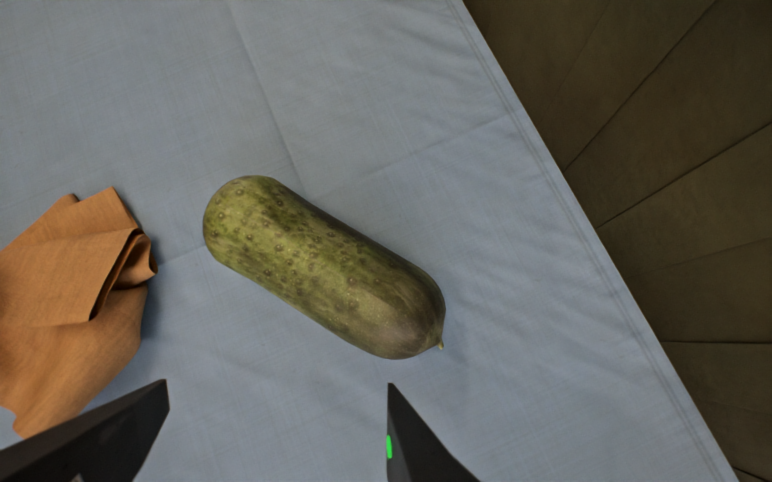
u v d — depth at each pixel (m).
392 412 0.101
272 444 0.234
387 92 0.278
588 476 0.222
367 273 0.203
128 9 0.305
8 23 0.308
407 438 0.089
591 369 0.233
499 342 0.239
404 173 0.265
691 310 0.306
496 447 0.227
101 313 0.222
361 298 0.199
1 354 0.221
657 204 0.289
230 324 0.250
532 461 0.225
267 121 0.278
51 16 0.307
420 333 0.199
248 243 0.209
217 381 0.243
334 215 0.261
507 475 0.224
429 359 0.239
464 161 0.264
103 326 0.220
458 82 0.277
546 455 0.225
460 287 0.247
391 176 0.265
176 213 0.268
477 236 0.253
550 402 0.231
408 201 0.261
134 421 0.103
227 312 0.252
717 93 0.213
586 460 0.223
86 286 0.220
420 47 0.284
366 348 0.207
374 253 0.212
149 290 0.257
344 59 0.285
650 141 0.271
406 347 0.200
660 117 0.255
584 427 0.227
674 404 0.227
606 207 0.352
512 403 0.232
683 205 0.266
